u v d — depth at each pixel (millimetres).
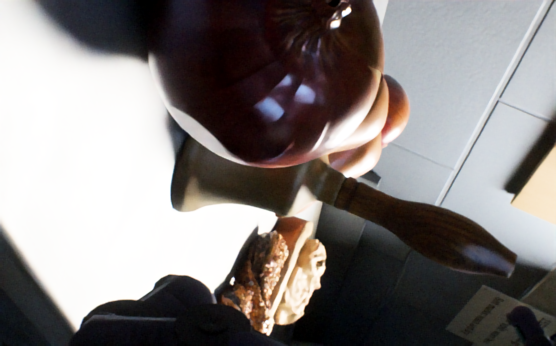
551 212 1128
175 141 361
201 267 534
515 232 1255
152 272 418
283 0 247
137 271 390
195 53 242
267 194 391
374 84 265
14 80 206
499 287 1450
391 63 1028
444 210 393
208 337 111
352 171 706
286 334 1925
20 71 207
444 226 387
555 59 890
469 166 1153
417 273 1560
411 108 1094
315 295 1878
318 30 242
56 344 389
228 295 630
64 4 215
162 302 129
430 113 1084
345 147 572
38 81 218
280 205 394
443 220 388
